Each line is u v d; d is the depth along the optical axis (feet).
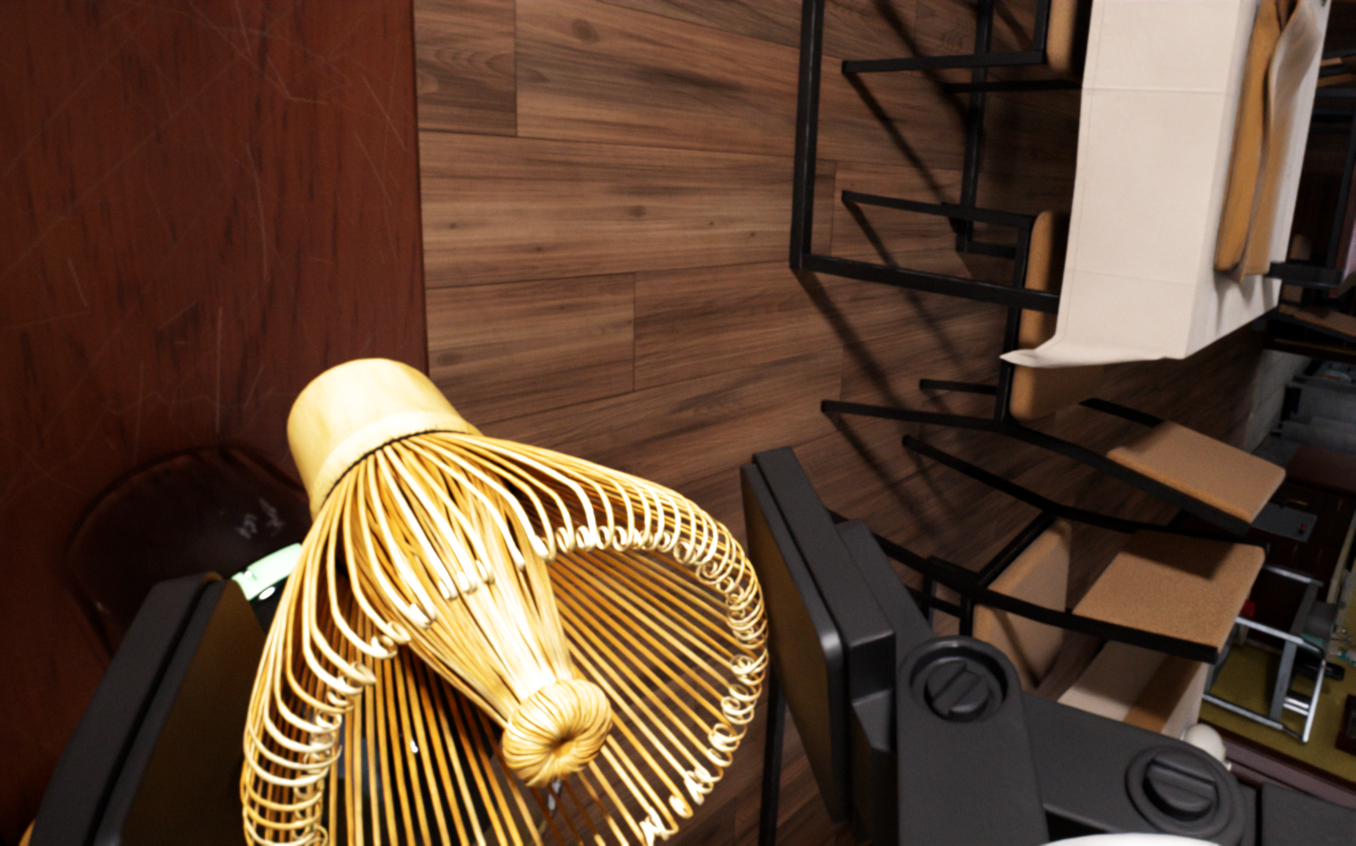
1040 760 0.249
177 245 0.690
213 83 0.688
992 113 6.791
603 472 0.326
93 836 0.203
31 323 0.621
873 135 5.521
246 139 0.716
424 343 0.884
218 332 0.727
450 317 3.387
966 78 6.351
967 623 5.018
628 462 4.327
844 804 0.299
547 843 4.361
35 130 0.601
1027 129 7.371
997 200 7.160
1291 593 13.405
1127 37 3.553
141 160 0.659
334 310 0.803
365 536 0.282
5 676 0.639
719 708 5.355
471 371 3.509
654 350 4.325
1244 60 3.529
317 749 0.242
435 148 3.203
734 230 4.636
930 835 0.210
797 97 4.842
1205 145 3.456
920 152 6.027
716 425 4.823
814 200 5.155
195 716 0.256
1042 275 4.618
